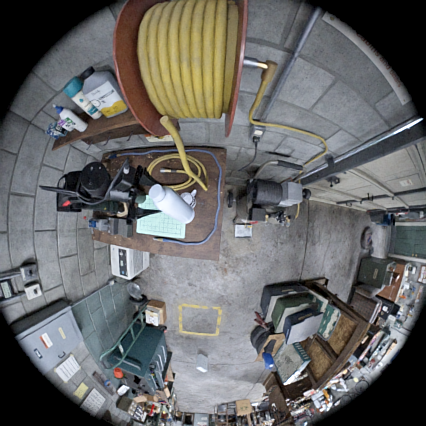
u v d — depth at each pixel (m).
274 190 0.743
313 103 0.298
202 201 0.745
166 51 0.068
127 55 0.057
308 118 0.384
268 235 1.634
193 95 0.129
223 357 1.557
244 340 1.573
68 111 0.199
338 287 1.595
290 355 0.948
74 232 0.706
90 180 0.194
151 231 0.737
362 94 0.135
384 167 0.363
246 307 1.599
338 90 0.187
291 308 1.009
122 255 1.108
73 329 0.399
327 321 0.887
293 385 0.965
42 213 0.402
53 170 0.453
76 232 0.731
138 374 0.609
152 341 1.165
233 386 1.503
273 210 0.899
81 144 0.589
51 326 0.230
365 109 0.177
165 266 1.621
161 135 0.205
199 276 1.617
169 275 1.617
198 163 0.753
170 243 0.737
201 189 0.748
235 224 1.639
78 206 0.362
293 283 1.586
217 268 1.621
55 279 0.455
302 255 1.623
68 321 0.389
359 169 0.547
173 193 0.355
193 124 0.568
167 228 0.737
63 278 0.533
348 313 0.677
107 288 1.060
